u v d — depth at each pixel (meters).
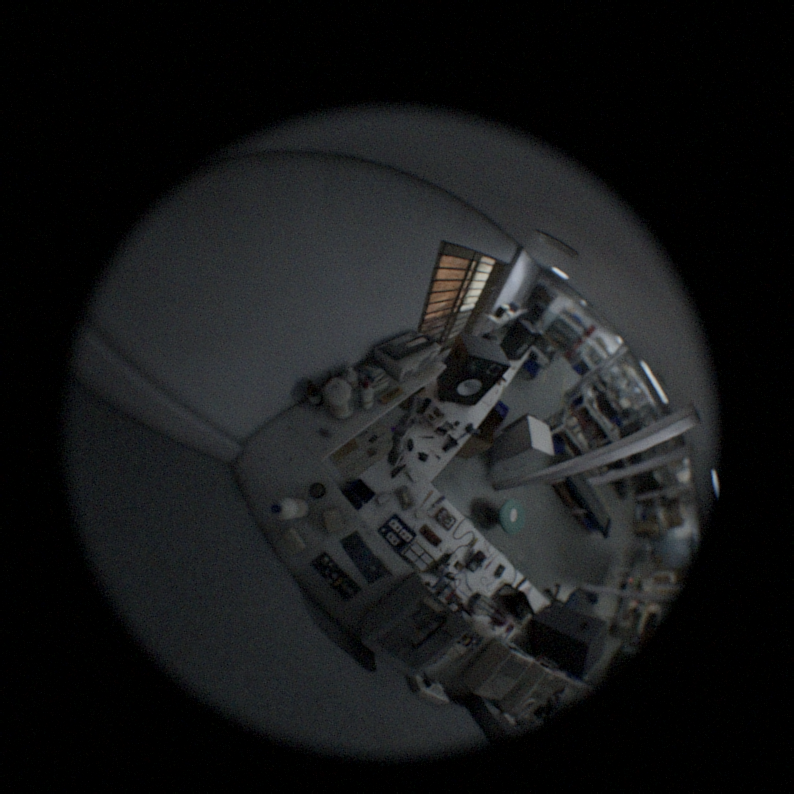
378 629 0.305
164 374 0.230
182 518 0.217
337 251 0.358
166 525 0.163
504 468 2.239
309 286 0.405
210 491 0.377
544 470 1.343
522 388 3.212
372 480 1.221
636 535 1.690
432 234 0.463
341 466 1.234
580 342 4.048
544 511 2.013
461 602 0.790
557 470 1.155
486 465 2.270
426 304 0.899
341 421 0.761
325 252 0.339
